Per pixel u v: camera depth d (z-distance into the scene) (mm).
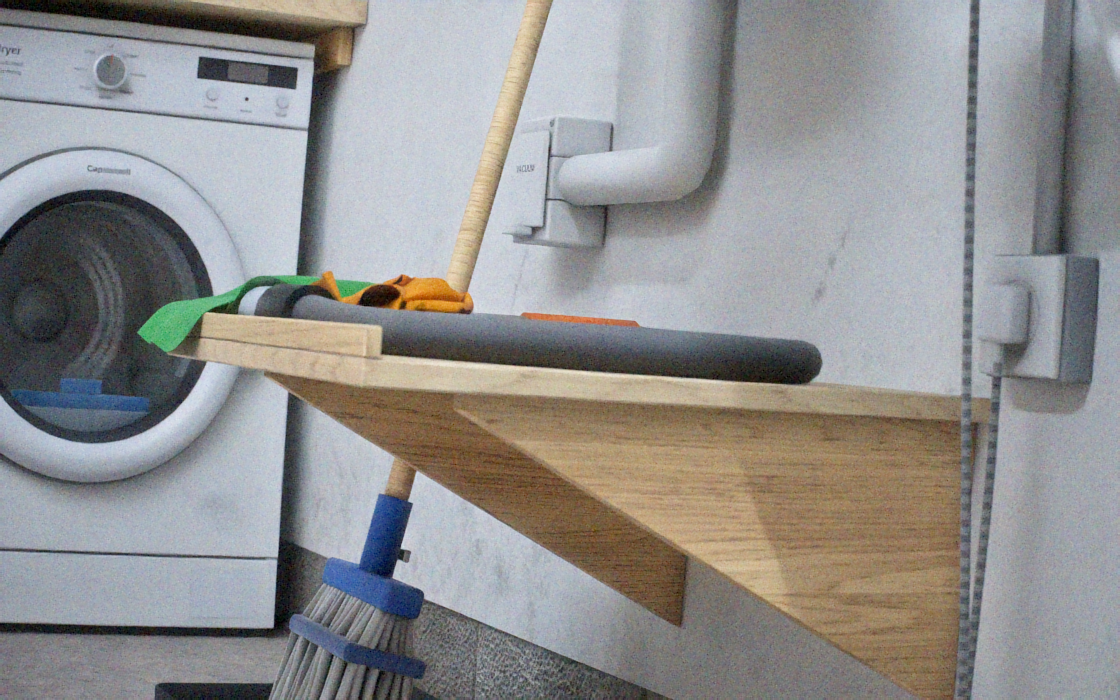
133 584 2638
